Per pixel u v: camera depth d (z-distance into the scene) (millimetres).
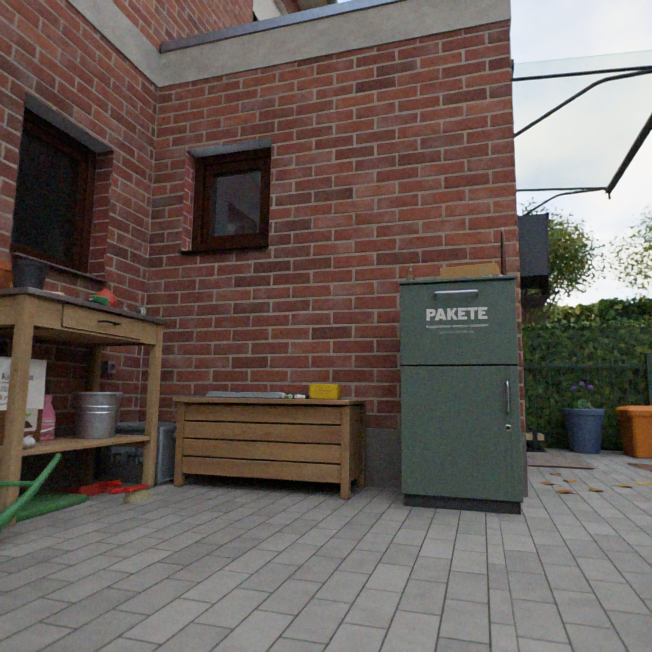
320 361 2795
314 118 3005
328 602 1153
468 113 2730
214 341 3008
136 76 3166
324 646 950
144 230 3205
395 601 1163
